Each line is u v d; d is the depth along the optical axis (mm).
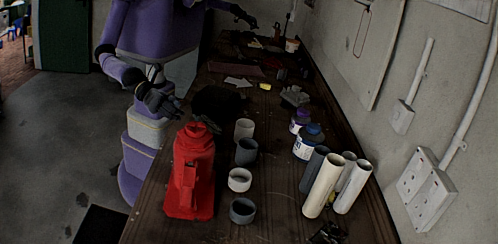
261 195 680
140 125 1381
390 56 711
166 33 1040
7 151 1537
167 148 773
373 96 748
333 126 1067
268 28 2881
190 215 564
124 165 1619
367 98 781
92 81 2888
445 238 351
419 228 403
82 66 2966
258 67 1493
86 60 2931
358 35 894
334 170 547
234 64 1468
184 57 2620
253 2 2734
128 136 1462
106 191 1597
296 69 1599
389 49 669
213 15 2822
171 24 1057
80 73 3022
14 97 2220
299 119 919
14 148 1601
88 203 1461
